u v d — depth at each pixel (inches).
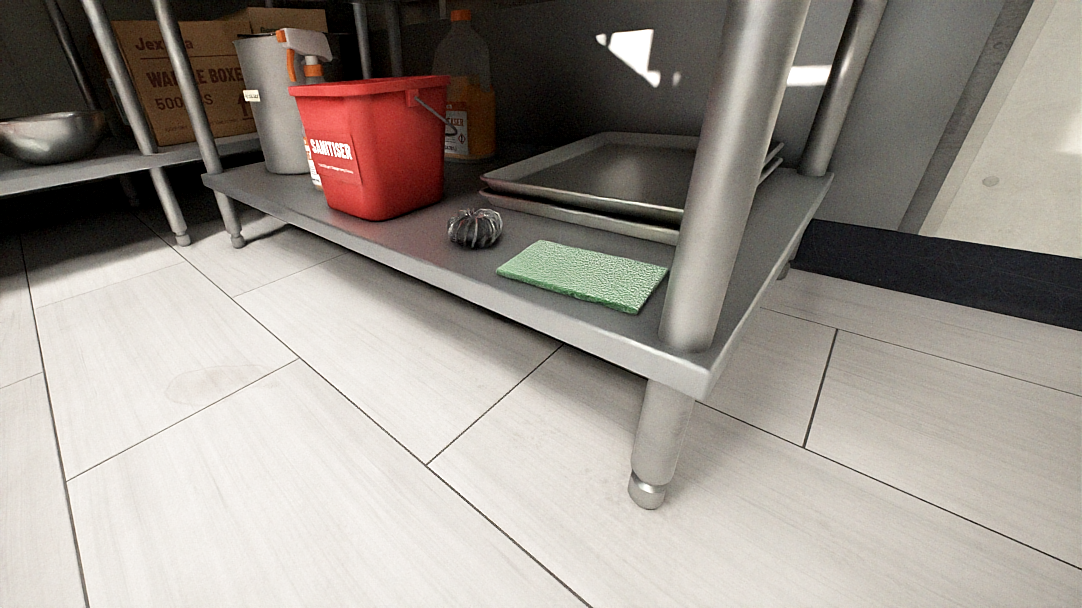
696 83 33.13
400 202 25.03
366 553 15.58
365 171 23.05
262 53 33.17
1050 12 21.31
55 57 53.52
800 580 13.91
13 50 50.85
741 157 9.83
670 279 12.43
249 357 26.88
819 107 26.22
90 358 27.91
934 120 25.32
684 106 34.30
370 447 19.91
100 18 35.59
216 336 29.31
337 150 23.69
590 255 18.24
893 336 24.67
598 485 17.42
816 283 30.47
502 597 14.03
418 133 24.14
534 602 13.84
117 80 37.63
